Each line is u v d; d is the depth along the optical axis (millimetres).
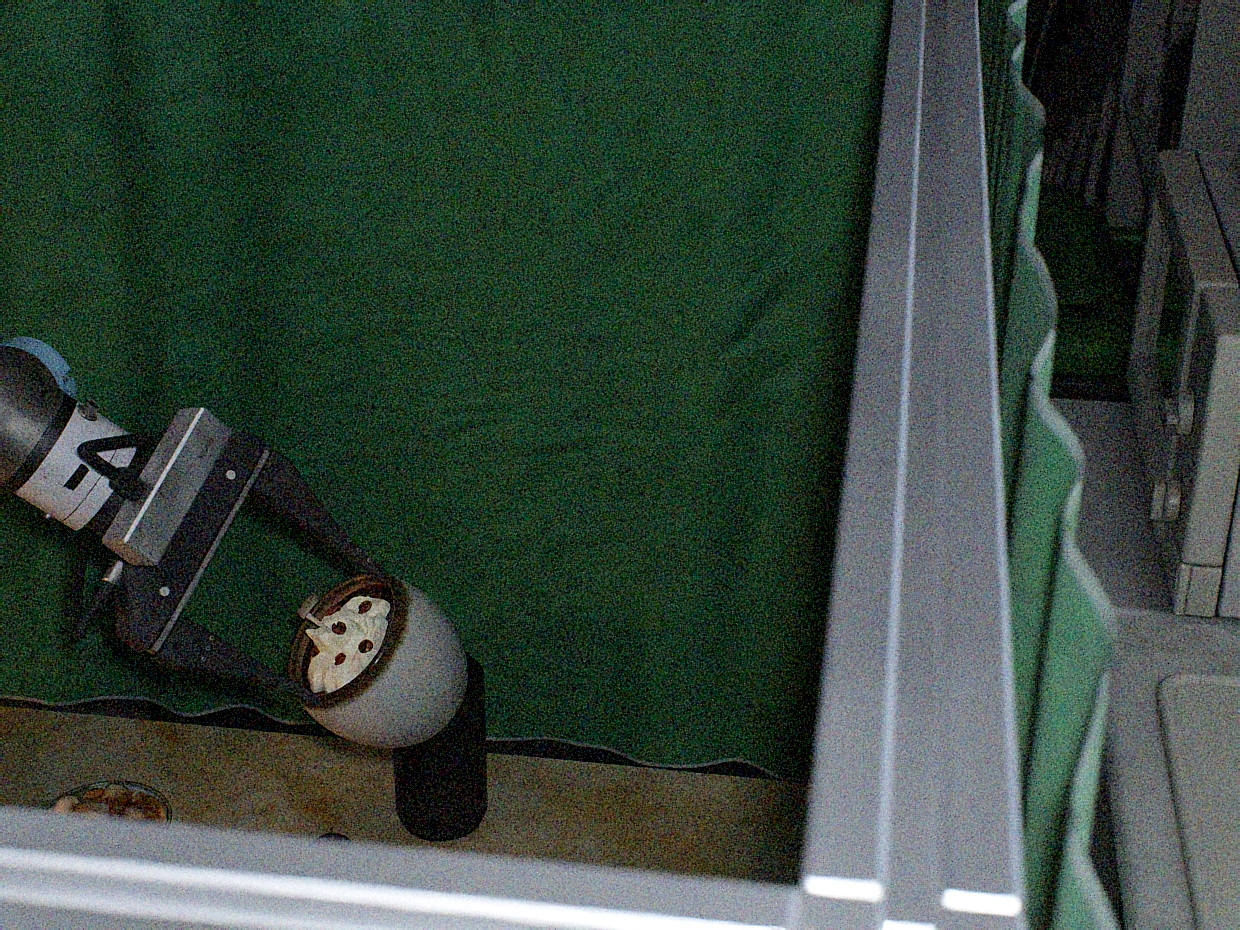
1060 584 476
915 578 471
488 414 1569
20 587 1714
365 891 354
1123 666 1602
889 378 552
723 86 1414
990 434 521
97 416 1104
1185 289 1750
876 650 426
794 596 1595
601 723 1698
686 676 1642
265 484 1162
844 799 379
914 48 861
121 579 1108
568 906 350
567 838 1598
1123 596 1770
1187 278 1743
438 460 1592
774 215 1460
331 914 356
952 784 383
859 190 1433
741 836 1603
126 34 1472
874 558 462
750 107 1416
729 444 1542
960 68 834
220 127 1502
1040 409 542
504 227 1491
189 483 1075
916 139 747
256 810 1627
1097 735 414
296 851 363
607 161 1459
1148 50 3280
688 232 1472
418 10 1433
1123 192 3396
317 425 1597
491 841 1594
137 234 1547
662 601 1615
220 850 363
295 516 1172
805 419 1527
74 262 1568
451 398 1567
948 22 903
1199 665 1604
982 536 472
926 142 772
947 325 587
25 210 1547
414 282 1530
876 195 690
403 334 1552
